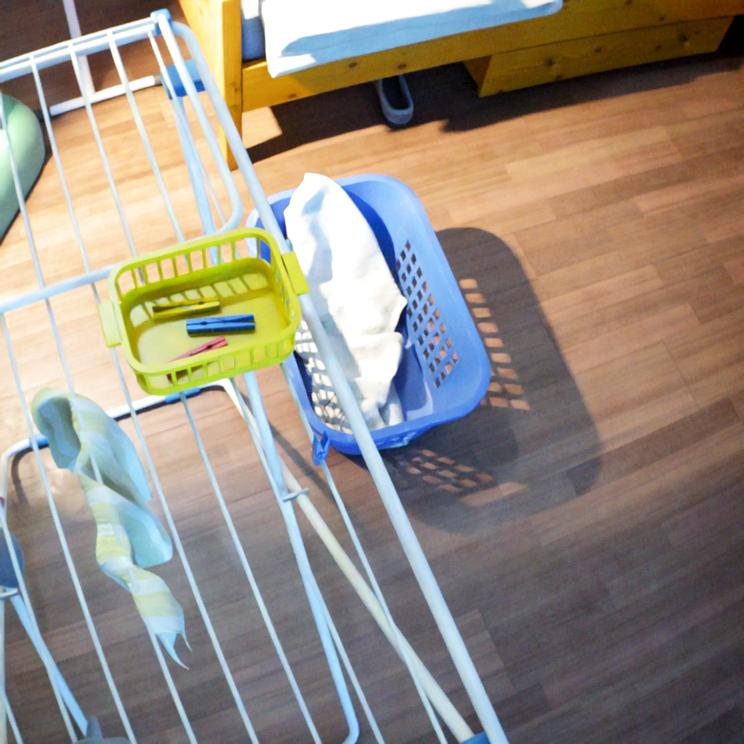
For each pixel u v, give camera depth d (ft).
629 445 6.261
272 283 3.122
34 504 5.648
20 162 6.350
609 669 5.556
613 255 6.948
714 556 5.957
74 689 5.168
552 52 7.153
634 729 5.387
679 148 7.541
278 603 5.556
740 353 6.693
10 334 6.146
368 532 5.815
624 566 5.873
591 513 6.015
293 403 6.147
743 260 7.090
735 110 7.866
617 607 5.744
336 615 5.560
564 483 6.091
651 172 7.374
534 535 5.912
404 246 6.204
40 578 5.445
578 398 6.379
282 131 7.136
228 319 3.028
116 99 7.138
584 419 6.313
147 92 7.197
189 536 5.681
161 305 3.026
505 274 6.761
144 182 6.801
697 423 6.391
